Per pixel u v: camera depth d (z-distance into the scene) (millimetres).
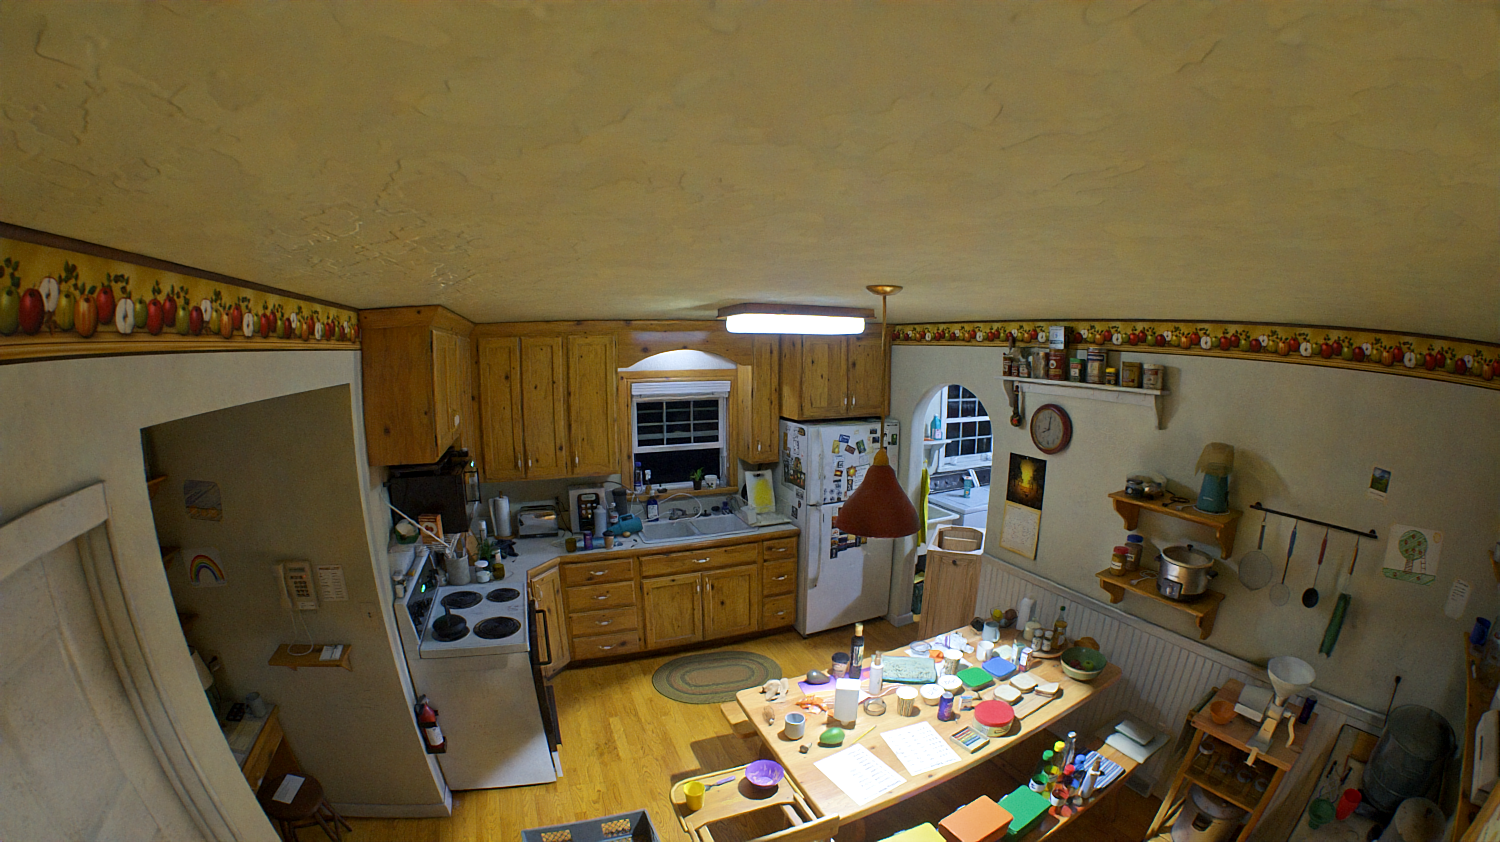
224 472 1532
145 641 434
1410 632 904
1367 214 343
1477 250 228
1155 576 2157
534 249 1040
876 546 4268
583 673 3577
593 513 3936
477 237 877
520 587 2912
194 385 699
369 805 1855
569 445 3696
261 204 471
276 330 1094
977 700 2121
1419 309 646
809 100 413
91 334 368
